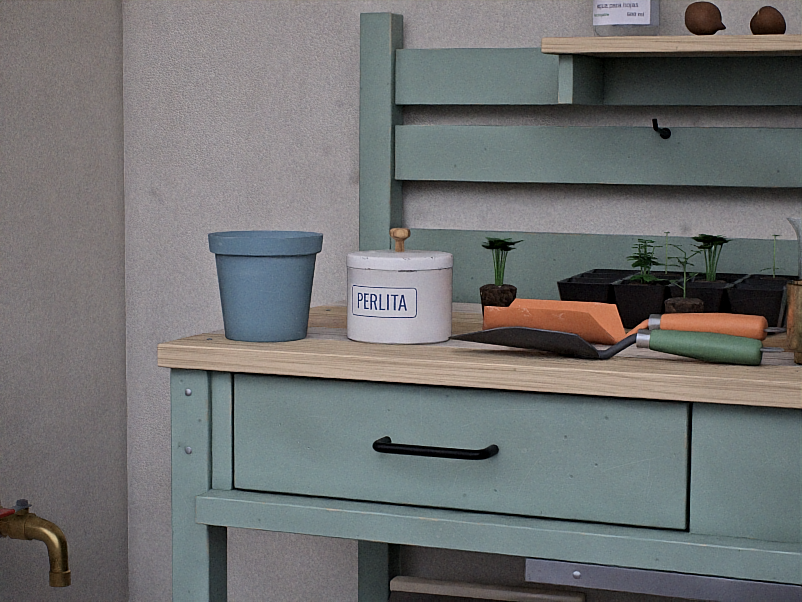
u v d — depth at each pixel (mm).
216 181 2367
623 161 2105
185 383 1780
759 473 1579
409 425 1699
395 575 2280
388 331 1772
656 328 1755
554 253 2135
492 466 1671
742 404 1559
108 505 2417
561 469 1646
